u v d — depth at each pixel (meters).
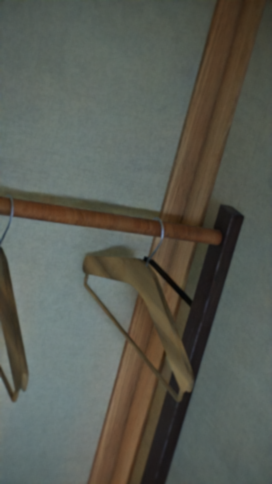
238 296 1.601
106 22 1.513
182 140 1.683
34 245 1.602
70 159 1.576
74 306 1.704
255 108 1.600
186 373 1.340
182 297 1.623
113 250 1.705
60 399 1.772
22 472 1.789
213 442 1.631
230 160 1.654
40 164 1.546
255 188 1.582
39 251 1.613
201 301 1.560
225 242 1.516
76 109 1.544
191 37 1.620
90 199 1.631
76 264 1.669
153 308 1.431
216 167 1.677
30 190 1.555
